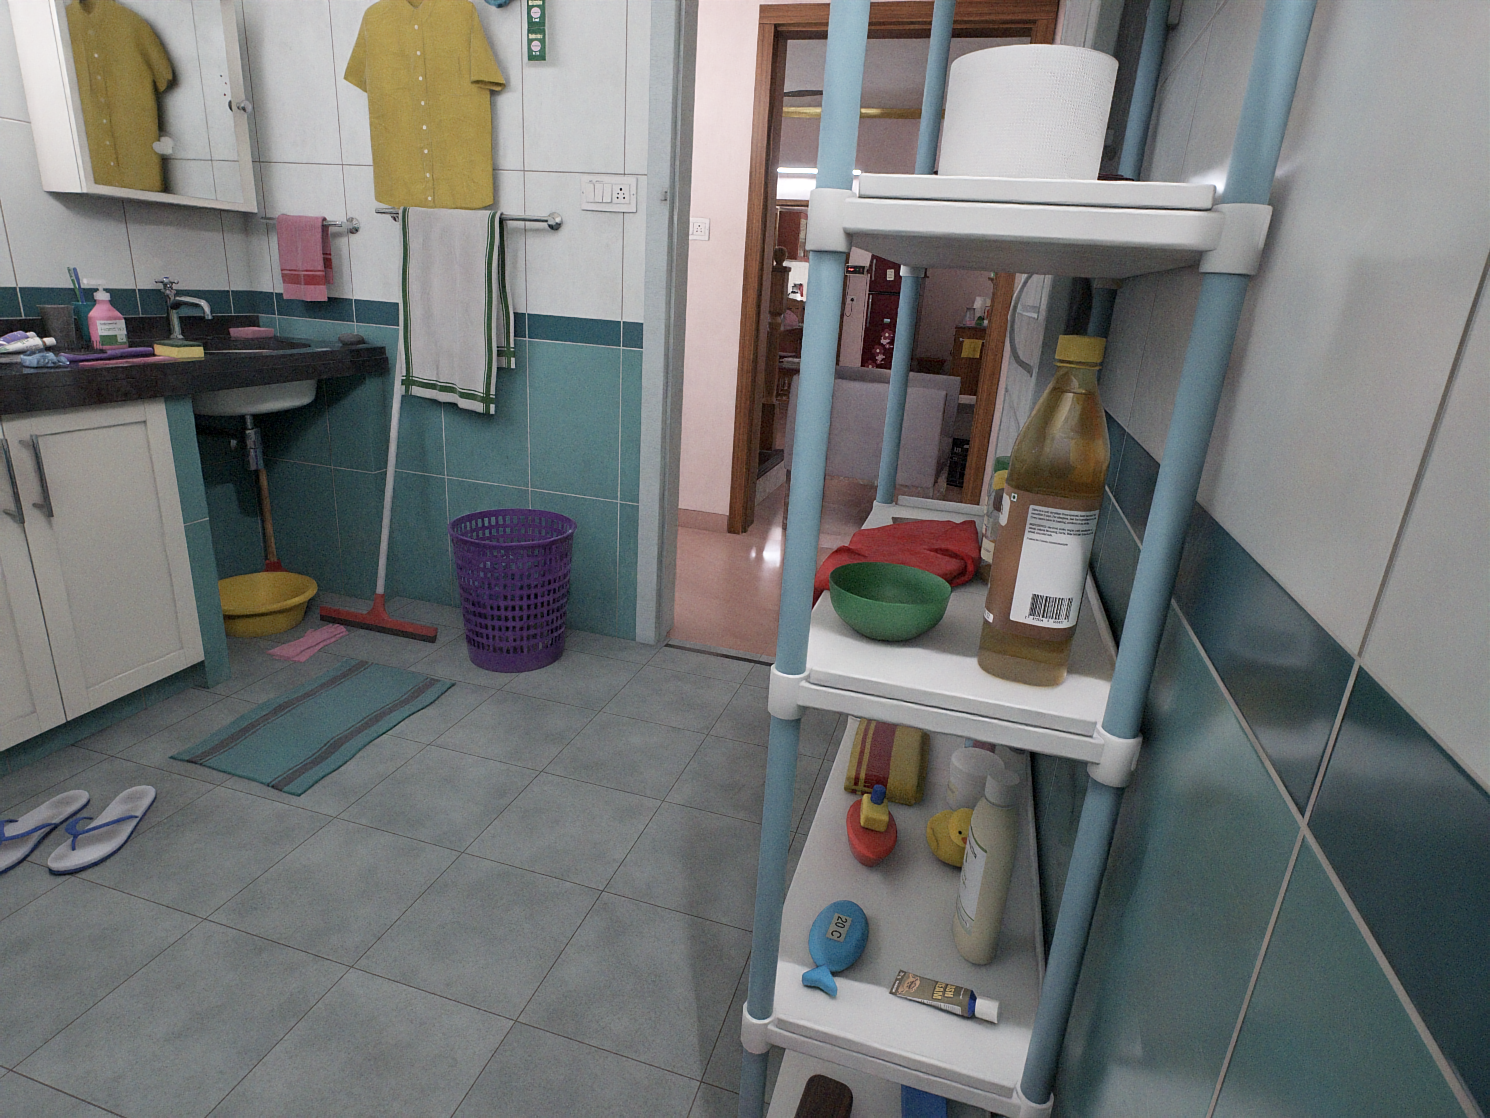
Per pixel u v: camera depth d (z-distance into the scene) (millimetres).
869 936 857
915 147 9362
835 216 531
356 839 1614
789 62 7653
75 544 1755
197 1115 1081
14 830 1551
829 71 512
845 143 521
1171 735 530
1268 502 423
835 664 670
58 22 1865
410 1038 1208
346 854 1571
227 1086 1121
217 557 2633
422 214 2284
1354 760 298
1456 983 226
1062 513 606
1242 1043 355
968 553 894
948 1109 1050
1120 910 589
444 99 2199
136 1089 1109
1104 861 610
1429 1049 233
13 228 1960
